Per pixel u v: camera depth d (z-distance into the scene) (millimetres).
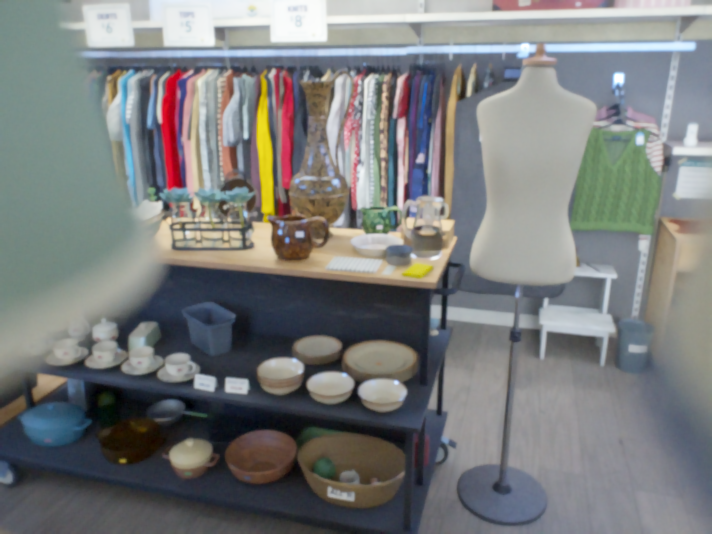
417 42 3557
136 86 3452
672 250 3129
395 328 2209
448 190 3112
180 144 3448
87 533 2210
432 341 2316
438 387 2505
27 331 148
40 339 152
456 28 3475
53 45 175
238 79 3398
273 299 2315
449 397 3105
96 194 184
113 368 2118
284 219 2081
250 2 3379
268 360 2011
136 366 2063
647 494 2400
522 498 2342
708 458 99
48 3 177
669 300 143
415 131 3126
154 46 4024
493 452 2662
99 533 2209
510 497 2343
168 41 3457
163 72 3530
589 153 3231
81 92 188
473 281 3079
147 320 2516
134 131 3464
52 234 162
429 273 1920
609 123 3257
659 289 3339
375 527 1931
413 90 3075
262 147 3292
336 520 1961
